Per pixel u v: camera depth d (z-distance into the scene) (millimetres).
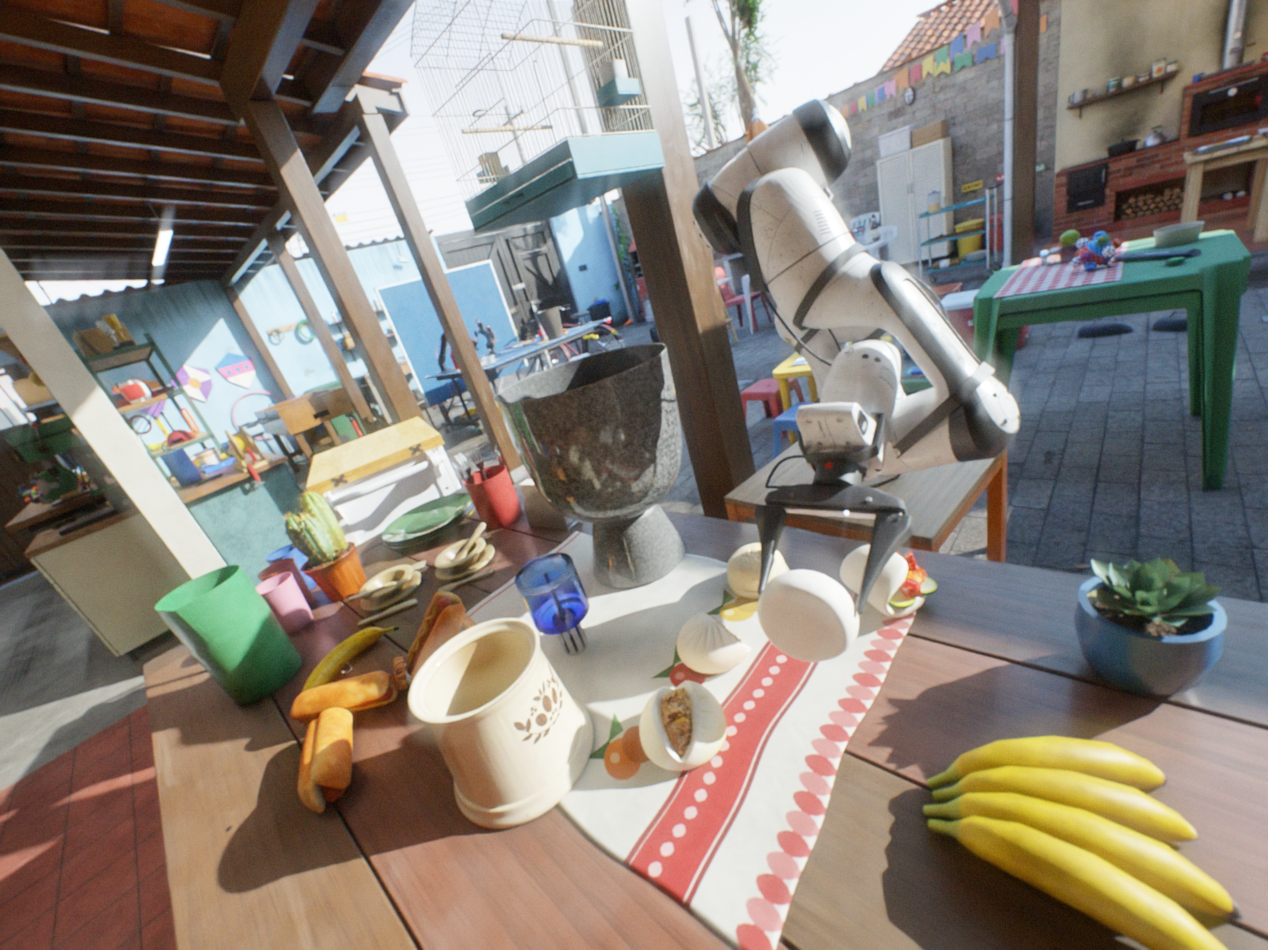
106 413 2291
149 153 3491
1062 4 5821
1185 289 1530
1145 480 1889
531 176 932
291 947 484
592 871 472
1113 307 1652
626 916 431
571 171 865
